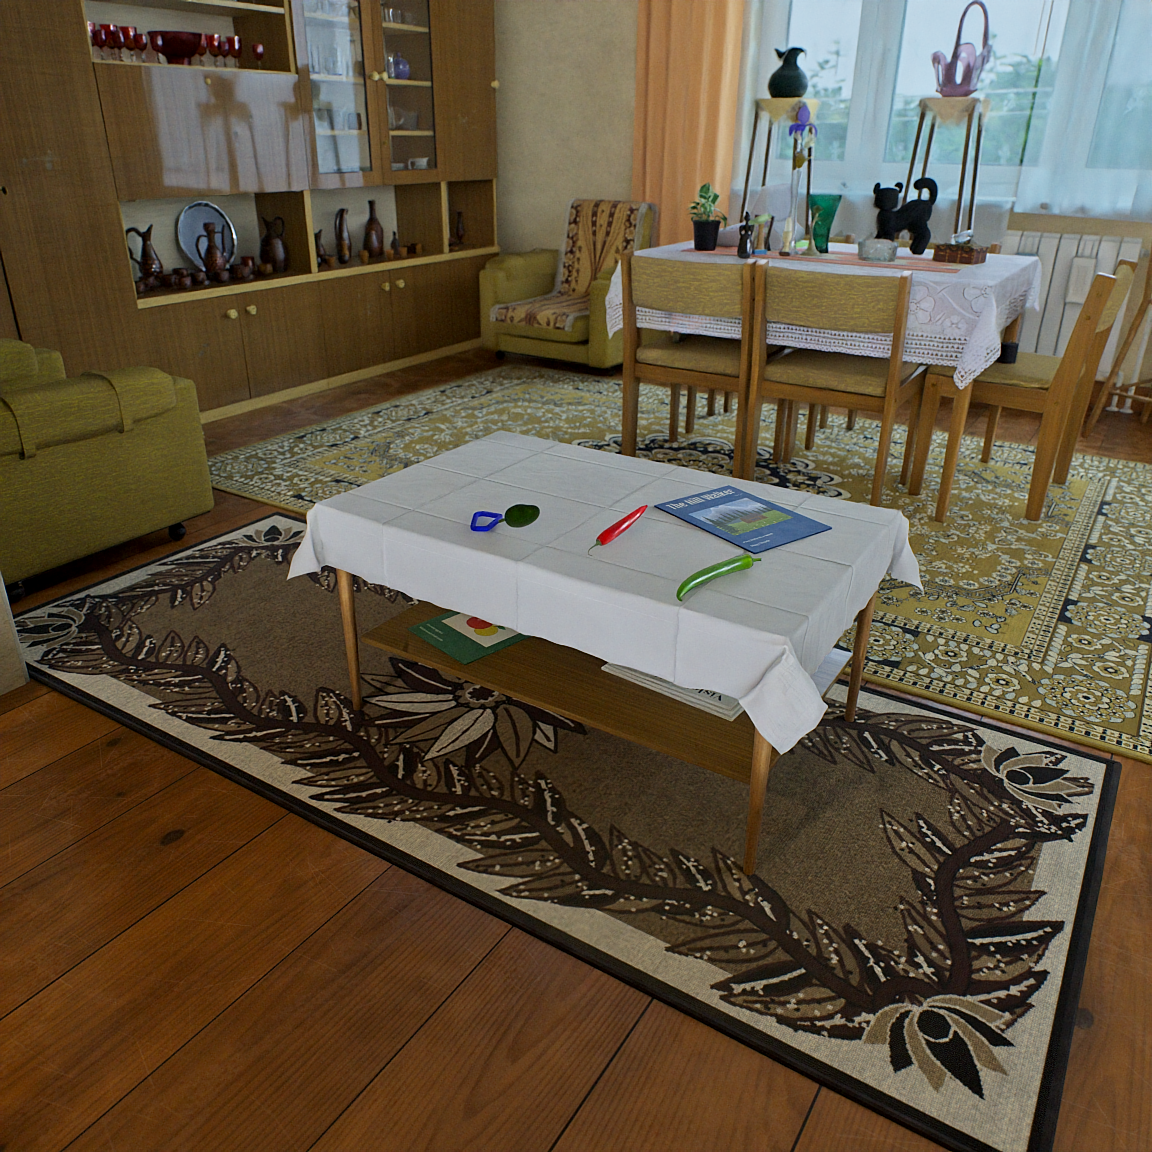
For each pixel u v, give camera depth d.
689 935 1.469
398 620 2.036
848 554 1.636
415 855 1.624
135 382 2.546
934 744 1.933
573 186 5.447
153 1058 1.273
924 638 2.337
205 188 3.719
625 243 4.963
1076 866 1.616
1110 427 4.055
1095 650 2.292
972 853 1.642
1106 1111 1.218
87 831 1.679
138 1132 1.179
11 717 1.998
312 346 4.367
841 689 2.120
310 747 1.902
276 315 4.153
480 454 2.115
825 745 1.926
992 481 3.394
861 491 3.286
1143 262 4.109
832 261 3.118
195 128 3.624
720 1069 1.266
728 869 1.601
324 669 2.175
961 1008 1.351
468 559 1.652
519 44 5.319
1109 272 4.104
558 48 5.203
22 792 1.775
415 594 1.753
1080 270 4.121
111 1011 1.339
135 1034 1.306
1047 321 4.299
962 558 2.778
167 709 2.020
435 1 4.509
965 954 1.440
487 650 1.915
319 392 4.452
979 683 2.149
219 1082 1.242
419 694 2.084
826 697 2.089
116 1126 1.186
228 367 4.005
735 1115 1.208
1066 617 2.446
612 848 1.644
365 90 4.284
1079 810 1.749
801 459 3.599
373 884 1.569
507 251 5.844
